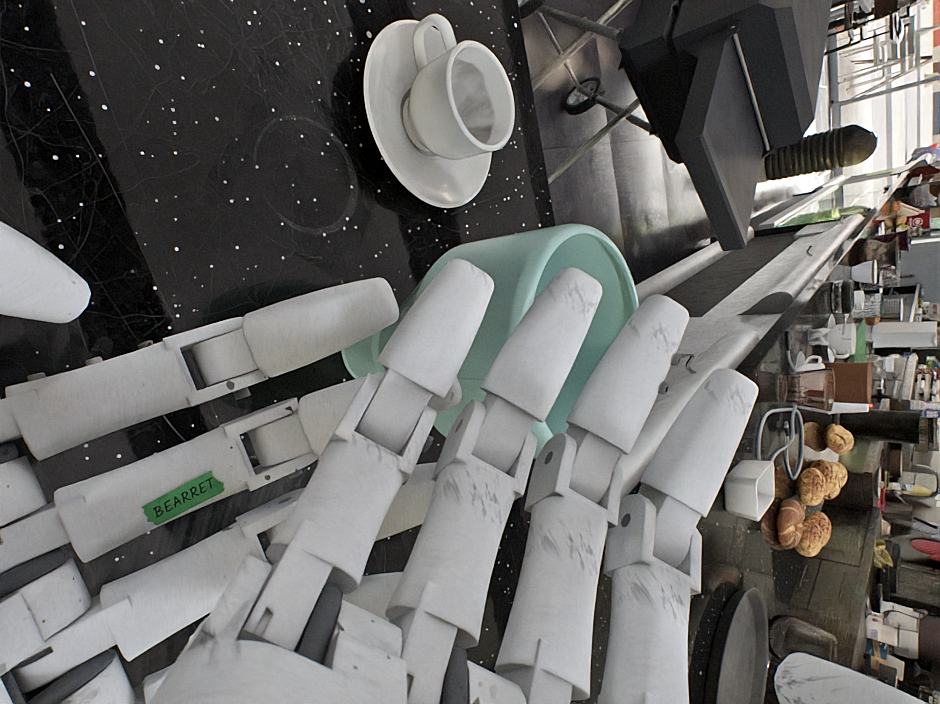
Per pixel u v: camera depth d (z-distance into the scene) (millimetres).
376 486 81
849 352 1434
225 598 61
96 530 92
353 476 80
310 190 295
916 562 2976
